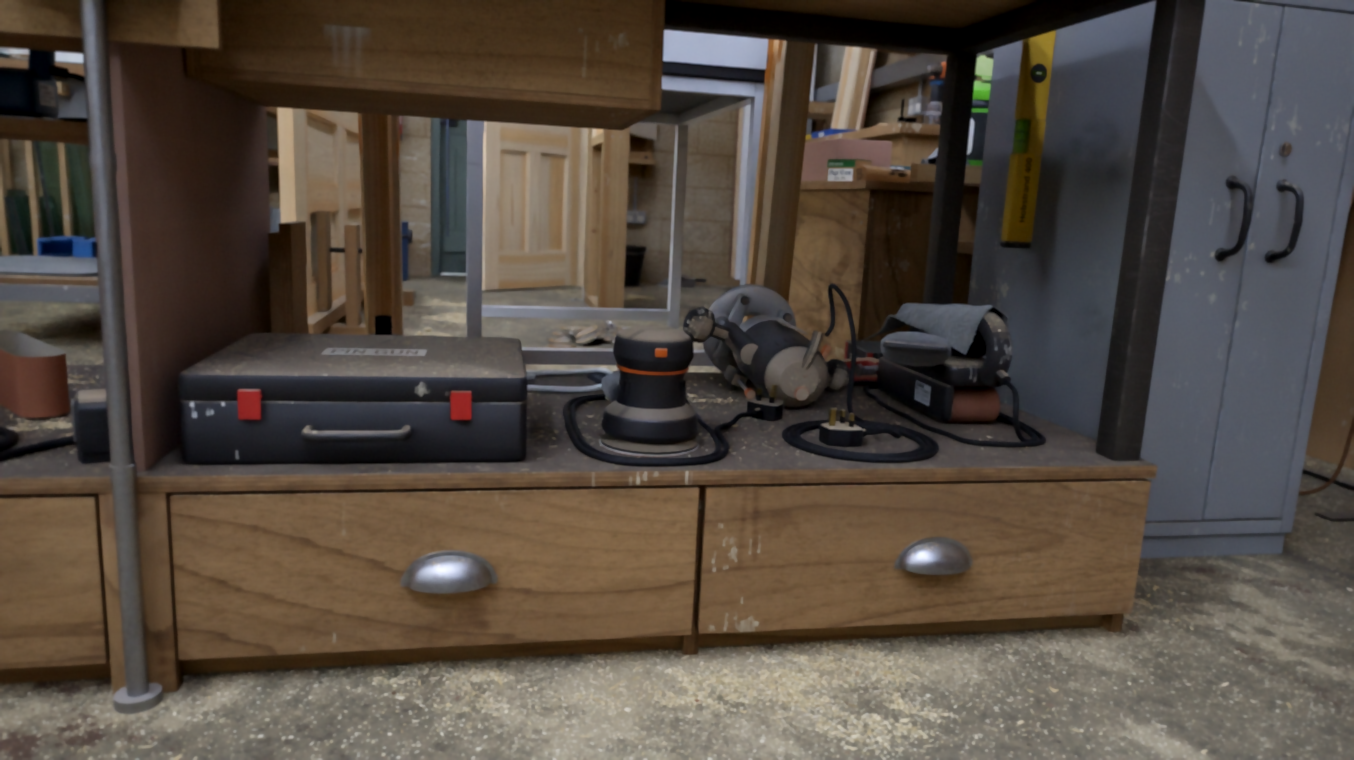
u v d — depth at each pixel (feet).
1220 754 3.138
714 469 3.448
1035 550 3.804
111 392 2.893
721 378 5.306
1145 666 3.744
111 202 2.801
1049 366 5.371
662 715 3.206
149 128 3.086
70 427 3.581
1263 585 4.675
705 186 20.846
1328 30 4.564
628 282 19.887
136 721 3.014
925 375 4.507
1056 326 5.308
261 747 2.908
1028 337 5.586
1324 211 4.759
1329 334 7.460
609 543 3.419
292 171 9.044
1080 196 5.103
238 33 3.414
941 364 4.337
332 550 3.216
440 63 3.574
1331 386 7.377
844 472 3.552
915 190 6.545
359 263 10.475
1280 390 4.915
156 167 3.153
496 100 3.705
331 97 3.918
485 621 3.379
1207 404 4.838
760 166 6.063
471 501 3.284
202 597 3.157
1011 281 5.776
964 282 6.785
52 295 9.214
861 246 6.639
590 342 11.658
